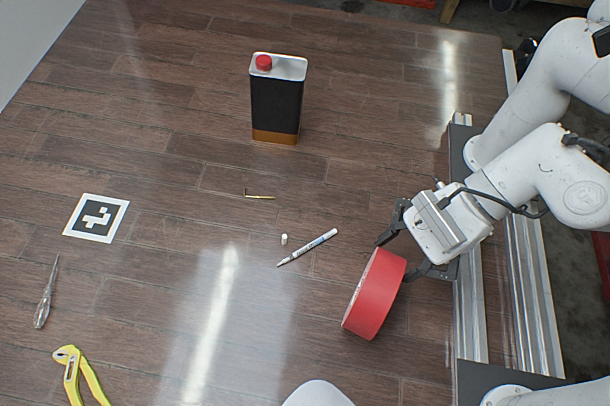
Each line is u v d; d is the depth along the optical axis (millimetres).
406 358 683
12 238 756
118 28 1082
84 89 961
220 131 916
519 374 634
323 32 1119
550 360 654
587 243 1787
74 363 634
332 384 655
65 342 666
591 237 1804
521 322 708
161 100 956
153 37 1070
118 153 870
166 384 642
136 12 1121
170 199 818
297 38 1100
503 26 2574
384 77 1038
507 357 692
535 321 693
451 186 588
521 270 734
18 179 822
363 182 865
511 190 527
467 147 857
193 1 1160
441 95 1015
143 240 768
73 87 962
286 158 887
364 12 2573
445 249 547
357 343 691
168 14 1124
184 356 665
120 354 661
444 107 994
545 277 777
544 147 501
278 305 717
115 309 698
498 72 1071
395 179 873
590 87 593
